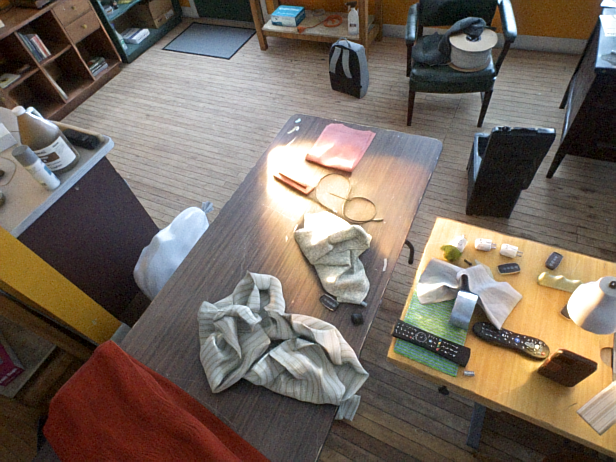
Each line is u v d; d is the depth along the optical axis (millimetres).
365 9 3130
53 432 1143
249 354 1174
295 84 3451
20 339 1995
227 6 4287
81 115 3640
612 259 2035
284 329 1213
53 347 1948
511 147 1797
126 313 2255
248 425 1113
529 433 1624
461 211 2356
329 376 1136
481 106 2659
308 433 1079
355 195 1586
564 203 2287
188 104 3499
